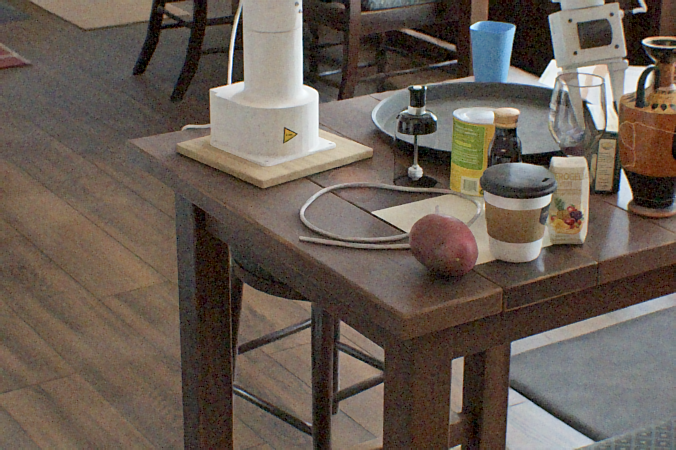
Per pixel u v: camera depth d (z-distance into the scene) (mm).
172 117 4744
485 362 2586
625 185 2032
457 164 1986
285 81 2068
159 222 3925
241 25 5452
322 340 2516
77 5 6074
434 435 1807
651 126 1858
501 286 1729
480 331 1821
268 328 3344
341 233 1872
